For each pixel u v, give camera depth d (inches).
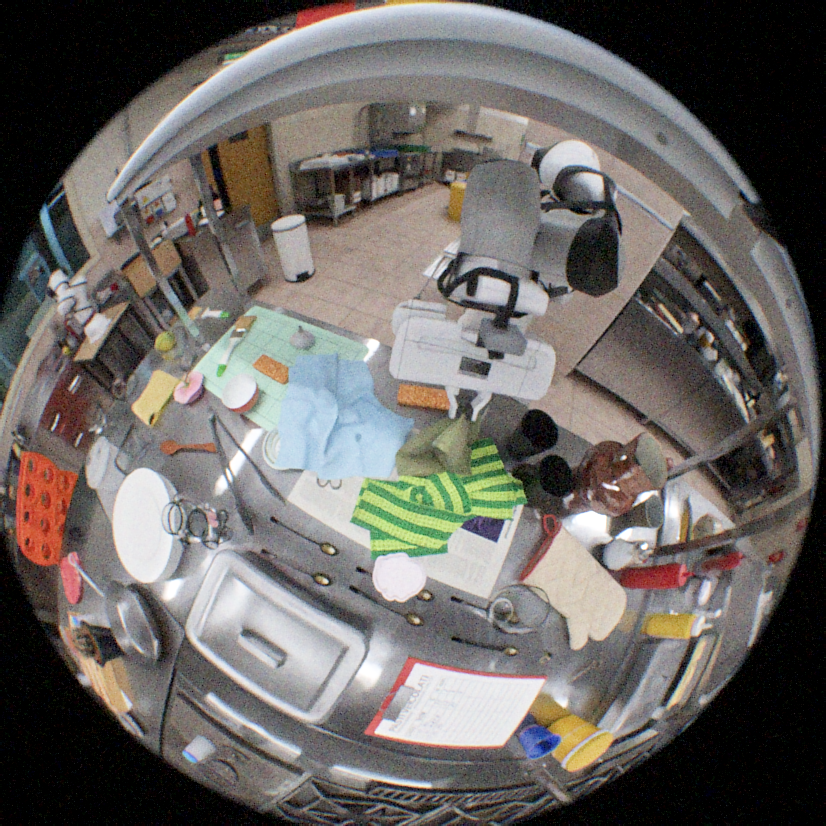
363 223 110.06
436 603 14.73
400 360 10.97
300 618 12.27
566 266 8.36
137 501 13.61
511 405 22.28
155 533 12.85
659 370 45.91
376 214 117.62
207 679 8.64
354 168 114.74
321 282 82.41
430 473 17.71
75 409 28.65
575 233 7.23
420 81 2.77
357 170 118.22
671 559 14.33
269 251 95.37
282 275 84.82
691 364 36.97
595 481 14.13
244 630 11.05
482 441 20.30
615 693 7.83
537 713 9.14
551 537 16.90
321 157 87.80
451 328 10.19
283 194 87.64
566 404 65.04
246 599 12.20
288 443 18.53
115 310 29.04
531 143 21.85
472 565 16.04
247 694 8.98
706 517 13.69
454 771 5.74
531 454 18.33
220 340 23.89
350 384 21.08
